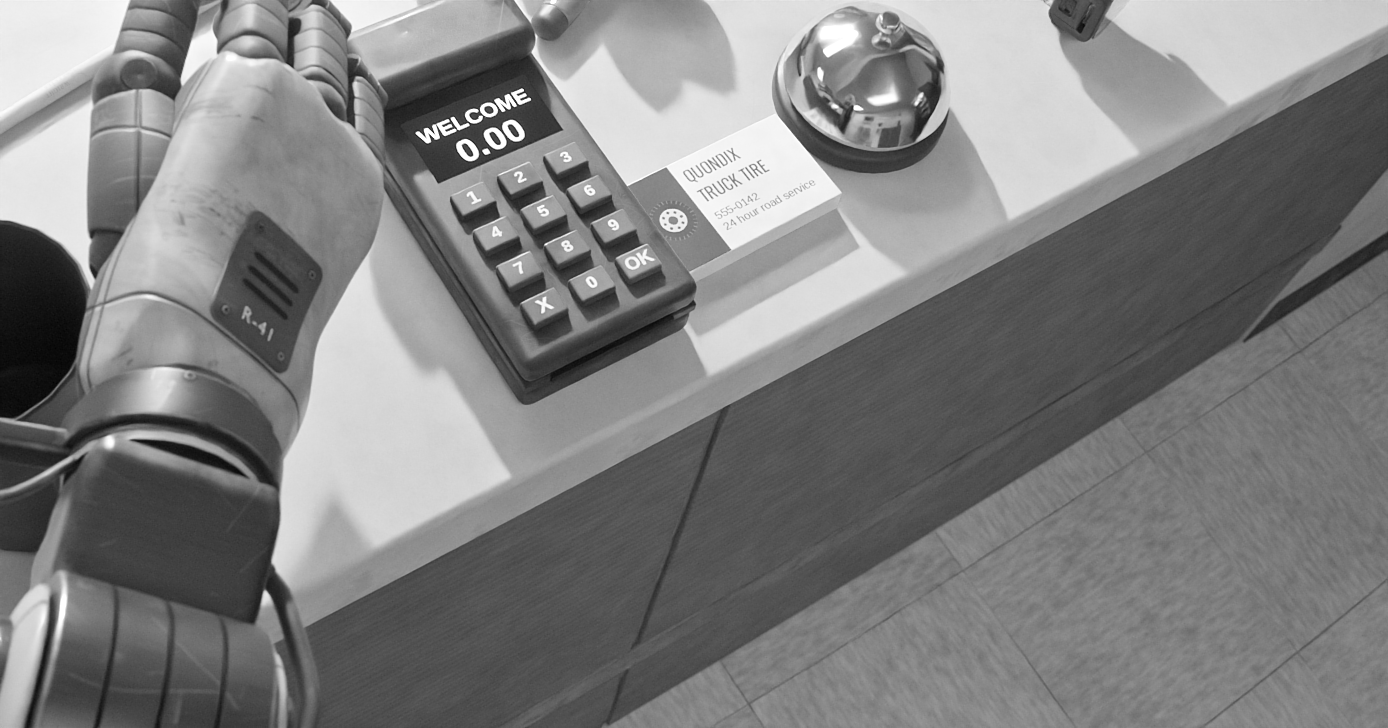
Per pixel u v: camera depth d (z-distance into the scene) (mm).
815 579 1480
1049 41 763
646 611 1211
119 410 401
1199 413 1903
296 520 580
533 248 613
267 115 457
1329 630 1782
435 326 630
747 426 948
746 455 998
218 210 440
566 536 918
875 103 674
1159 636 1744
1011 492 1806
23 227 504
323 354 615
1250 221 1324
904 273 680
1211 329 1656
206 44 681
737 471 1016
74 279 513
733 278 664
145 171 440
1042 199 713
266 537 405
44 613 347
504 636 1018
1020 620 1727
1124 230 1093
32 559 554
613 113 697
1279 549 1826
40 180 633
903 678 1672
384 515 587
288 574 569
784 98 700
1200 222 1213
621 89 704
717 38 728
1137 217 1085
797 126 695
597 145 644
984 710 1668
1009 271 1005
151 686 346
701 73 716
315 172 471
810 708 1639
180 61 471
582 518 908
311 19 512
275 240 454
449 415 611
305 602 576
